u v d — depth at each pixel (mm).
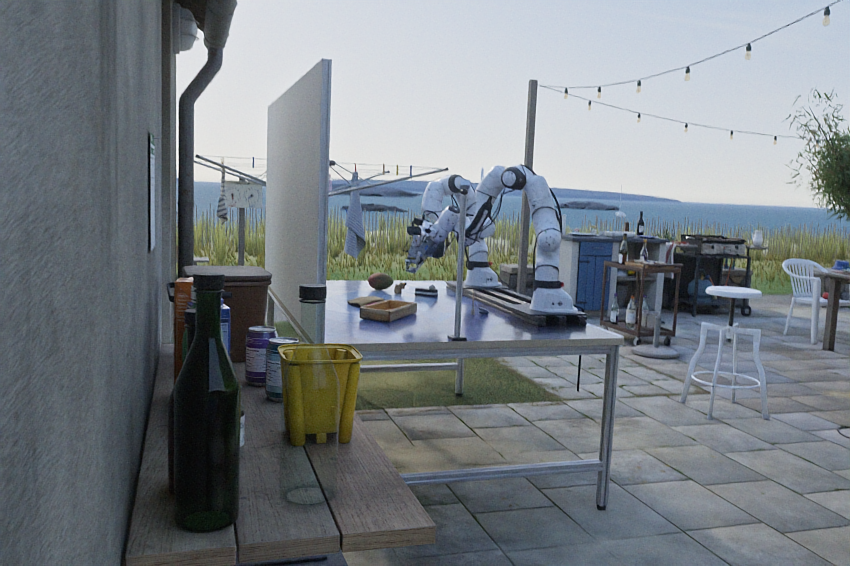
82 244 528
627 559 2875
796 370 6320
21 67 336
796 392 5558
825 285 10272
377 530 918
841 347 7424
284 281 3695
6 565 312
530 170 3587
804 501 3513
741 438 4414
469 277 4428
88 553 566
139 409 1138
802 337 7894
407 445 4046
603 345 3193
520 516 3217
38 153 374
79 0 509
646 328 7055
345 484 1056
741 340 7570
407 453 3923
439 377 5547
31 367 359
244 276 1701
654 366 6220
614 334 3306
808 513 3378
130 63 942
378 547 920
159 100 1825
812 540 3107
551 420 4607
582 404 4991
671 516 3283
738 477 3784
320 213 2764
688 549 2979
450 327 3288
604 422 3271
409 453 3924
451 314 3635
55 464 425
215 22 3325
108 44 690
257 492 1015
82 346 530
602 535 3069
